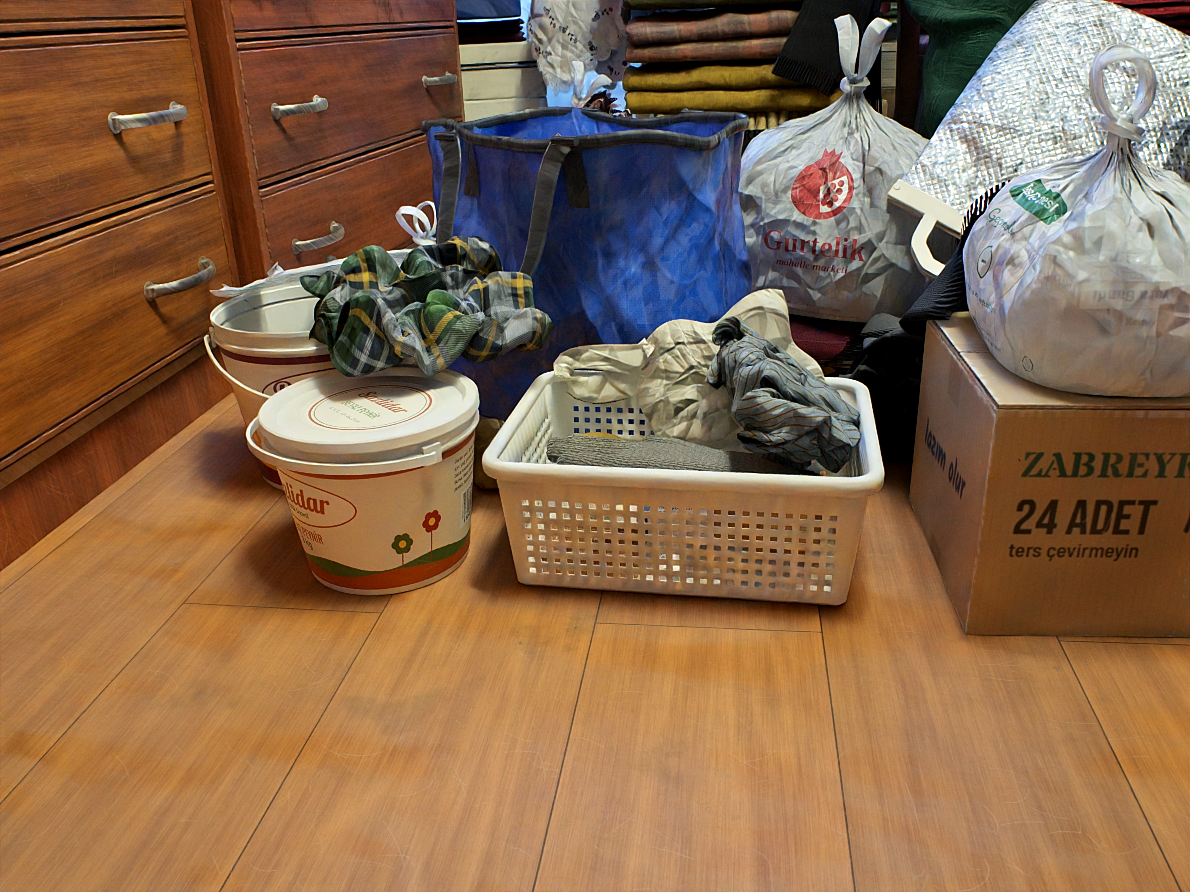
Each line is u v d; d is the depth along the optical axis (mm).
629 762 680
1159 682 734
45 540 1010
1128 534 753
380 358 899
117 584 924
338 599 887
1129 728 689
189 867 605
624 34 2018
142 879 597
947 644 791
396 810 646
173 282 1169
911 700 729
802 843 607
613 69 2101
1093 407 714
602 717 726
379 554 866
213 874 599
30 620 871
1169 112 1133
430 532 878
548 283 1149
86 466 1082
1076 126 1145
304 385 940
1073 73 1171
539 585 894
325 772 681
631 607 859
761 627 824
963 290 984
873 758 674
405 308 931
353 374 908
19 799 663
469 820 636
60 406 1006
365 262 938
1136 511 744
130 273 1122
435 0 1951
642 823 628
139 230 1137
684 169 1054
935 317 901
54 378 996
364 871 599
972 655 776
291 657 808
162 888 590
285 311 1182
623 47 2062
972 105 1198
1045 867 580
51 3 972
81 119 1026
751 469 847
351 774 678
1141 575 766
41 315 974
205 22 1256
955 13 1312
